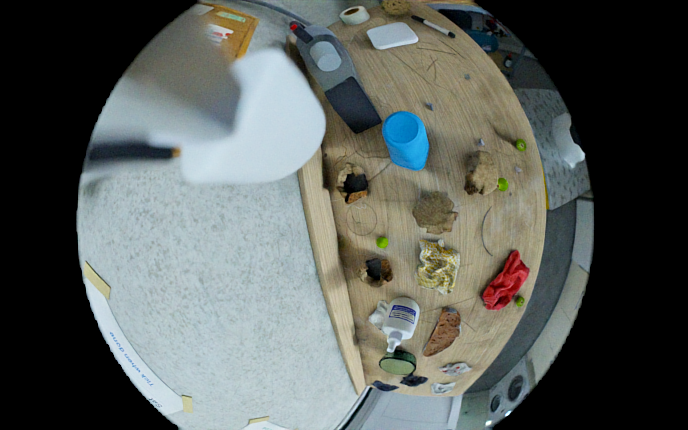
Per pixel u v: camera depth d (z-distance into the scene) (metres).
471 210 0.171
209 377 0.064
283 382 0.152
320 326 0.265
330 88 0.177
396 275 0.264
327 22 0.350
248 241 0.175
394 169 0.233
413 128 0.123
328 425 0.169
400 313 0.212
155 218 0.073
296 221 0.253
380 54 0.172
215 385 0.063
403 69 0.165
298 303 0.230
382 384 0.331
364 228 0.285
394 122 0.132
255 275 0.176
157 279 0.065
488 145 0.129
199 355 0.073
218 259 0.137
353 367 0.322
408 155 0.152
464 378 0.152
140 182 0.053
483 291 0.163
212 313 0.112
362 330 0.336
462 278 0.190
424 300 0.236
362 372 0.372
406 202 0.233
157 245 0.073
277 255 0.212
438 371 0.212
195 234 0.116
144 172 0.056
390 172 0.238
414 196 0.223
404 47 0.138
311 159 0.274
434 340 0.215
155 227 0.073
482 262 0.166
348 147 0.270
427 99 0.166
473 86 0.103
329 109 0.273
